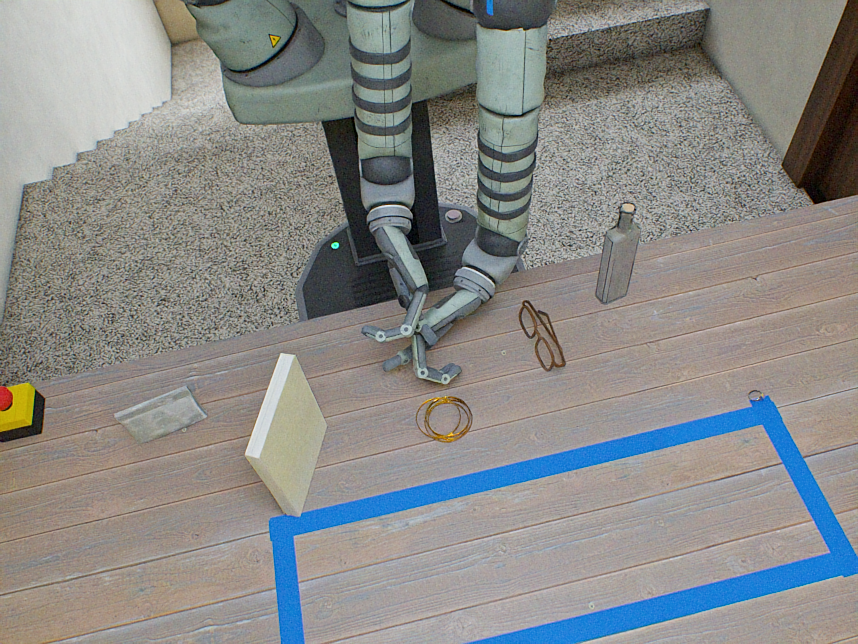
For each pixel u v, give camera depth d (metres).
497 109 0.887
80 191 2.651
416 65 1.204
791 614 0.918
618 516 1.009
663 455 1.053
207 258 2.413
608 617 0.936
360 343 1.206
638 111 2.635
